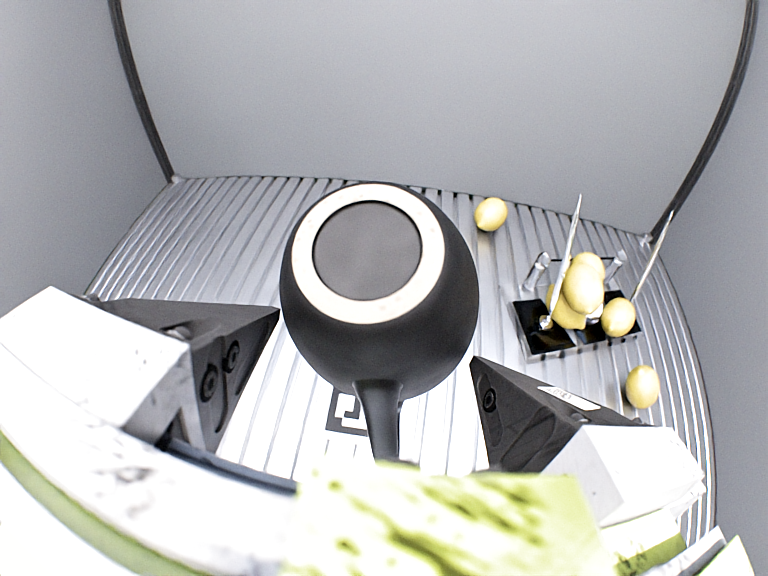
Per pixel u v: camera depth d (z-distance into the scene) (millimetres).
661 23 187
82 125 323
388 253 74
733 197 266
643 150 387
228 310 82
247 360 82
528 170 503
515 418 76
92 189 401
